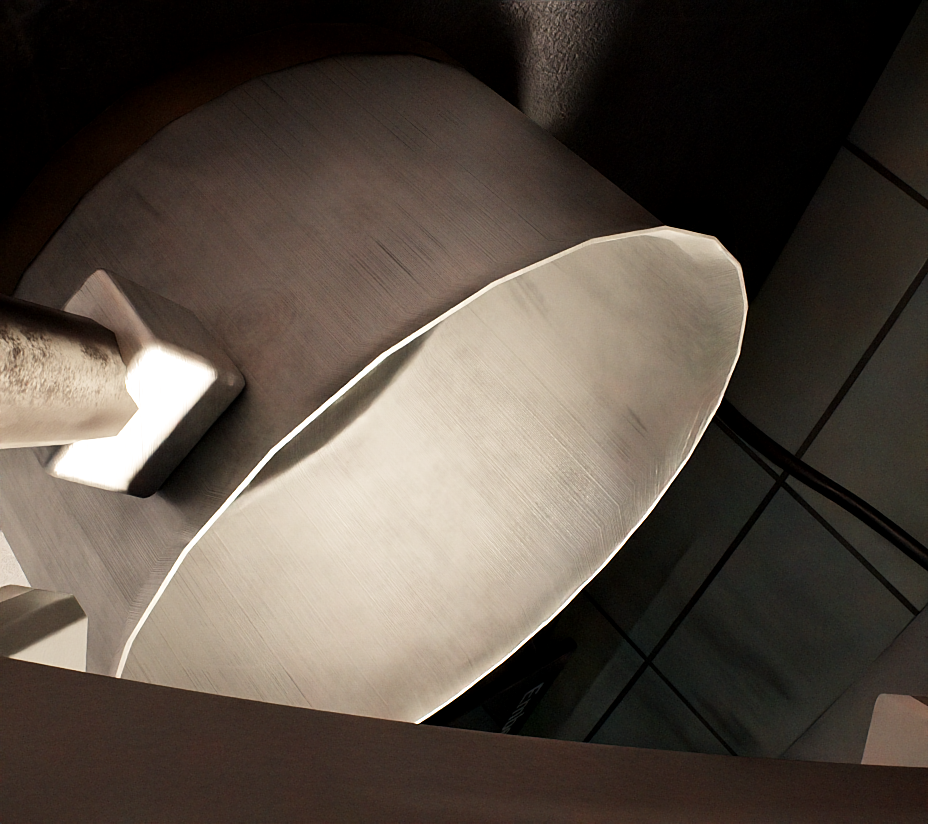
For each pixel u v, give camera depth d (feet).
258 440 0.462
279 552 0.936
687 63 0.995
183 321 0.466
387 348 0.454
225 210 0.524
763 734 1.737
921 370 1.376
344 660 0.878
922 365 1.373
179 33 0.607
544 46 0.840
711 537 1.723
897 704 0.328
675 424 0.829
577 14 0.838
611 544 0.894
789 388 1.543
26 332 0.350
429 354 0.992
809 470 1.220
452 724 1.258
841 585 1.555
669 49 0.959
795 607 1.629
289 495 0.977
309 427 0.978
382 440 0.994
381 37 0.649
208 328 0.496
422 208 0.519
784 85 1.157
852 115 1.340
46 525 0.549
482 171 0.548
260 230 0.513
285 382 0.473
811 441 1.537
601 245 0.797
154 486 0.476
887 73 1.301
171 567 0.458
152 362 0.418
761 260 1.471
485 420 0.956
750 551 1.670
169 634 0.809
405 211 0.515
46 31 0.545
